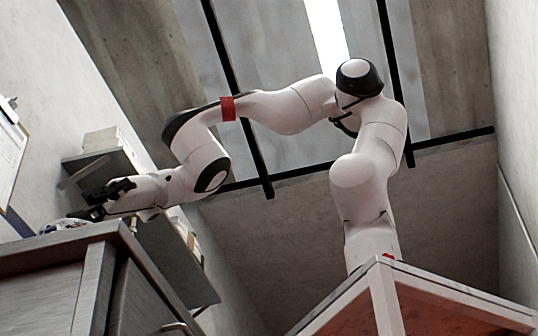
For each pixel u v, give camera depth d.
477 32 3.111
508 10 2.595
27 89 1.880
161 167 3.234
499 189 3.648
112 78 2.986
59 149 1.992
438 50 3.152
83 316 0.898
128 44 2.945
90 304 0.911
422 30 3.078
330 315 0.943
